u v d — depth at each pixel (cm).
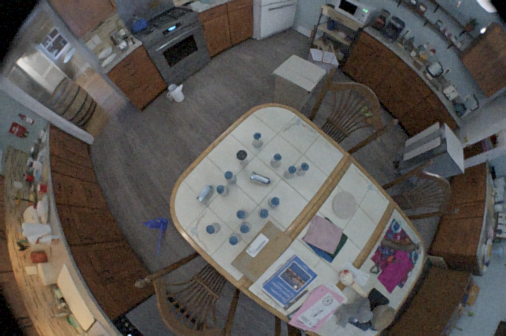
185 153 169.6
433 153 110.7
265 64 205.5
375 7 109.6
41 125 71.1
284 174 88.8
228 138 93.5
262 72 201.0
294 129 96.5
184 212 82.8
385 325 58.8
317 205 86.7
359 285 72.2
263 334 127.3
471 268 74.1
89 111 170.4
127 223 147.7
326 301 72.6
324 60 188.9
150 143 171.0
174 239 148.3
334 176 90.8
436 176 64.2
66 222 69.1
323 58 190.0
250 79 196.9
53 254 50.8
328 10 139.2
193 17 118.6
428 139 113.0
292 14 196.2
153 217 151.9
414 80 121.2
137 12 92.2
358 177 91.5
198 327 125.2
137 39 102.9
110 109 183.1
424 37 92.0
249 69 201.8
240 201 85.6
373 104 72.1
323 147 94.7
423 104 133.2
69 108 126.7
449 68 90.9
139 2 82.3
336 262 79.6
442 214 68.7
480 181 101.9
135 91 144.0
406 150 148.5
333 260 79.9
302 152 93.3
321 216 85.4
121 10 74.2
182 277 139.3
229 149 91.9
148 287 111.2
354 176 91.5
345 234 82.0
